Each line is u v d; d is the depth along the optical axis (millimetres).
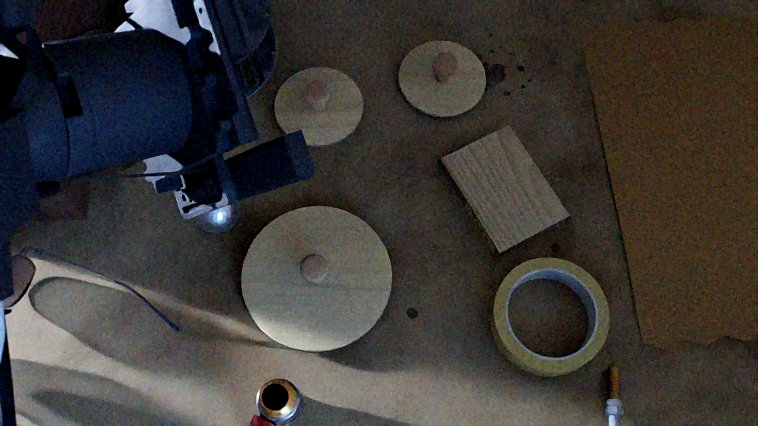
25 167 237
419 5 757
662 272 651
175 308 637
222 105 305
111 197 675
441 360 623
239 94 298
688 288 647
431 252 659
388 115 709
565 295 645
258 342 627
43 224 664
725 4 766
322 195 678
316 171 686
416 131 703
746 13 762
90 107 279
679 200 678
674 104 716
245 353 623
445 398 612
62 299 638
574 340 631
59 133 273
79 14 647
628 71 730
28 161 239
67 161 282
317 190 679
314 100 670
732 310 640
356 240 648
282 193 678
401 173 687
